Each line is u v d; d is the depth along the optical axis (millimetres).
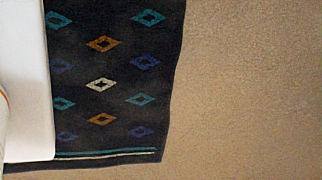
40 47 446
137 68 1585
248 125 1879
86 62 1541
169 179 2073
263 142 1968
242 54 1607
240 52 1600
